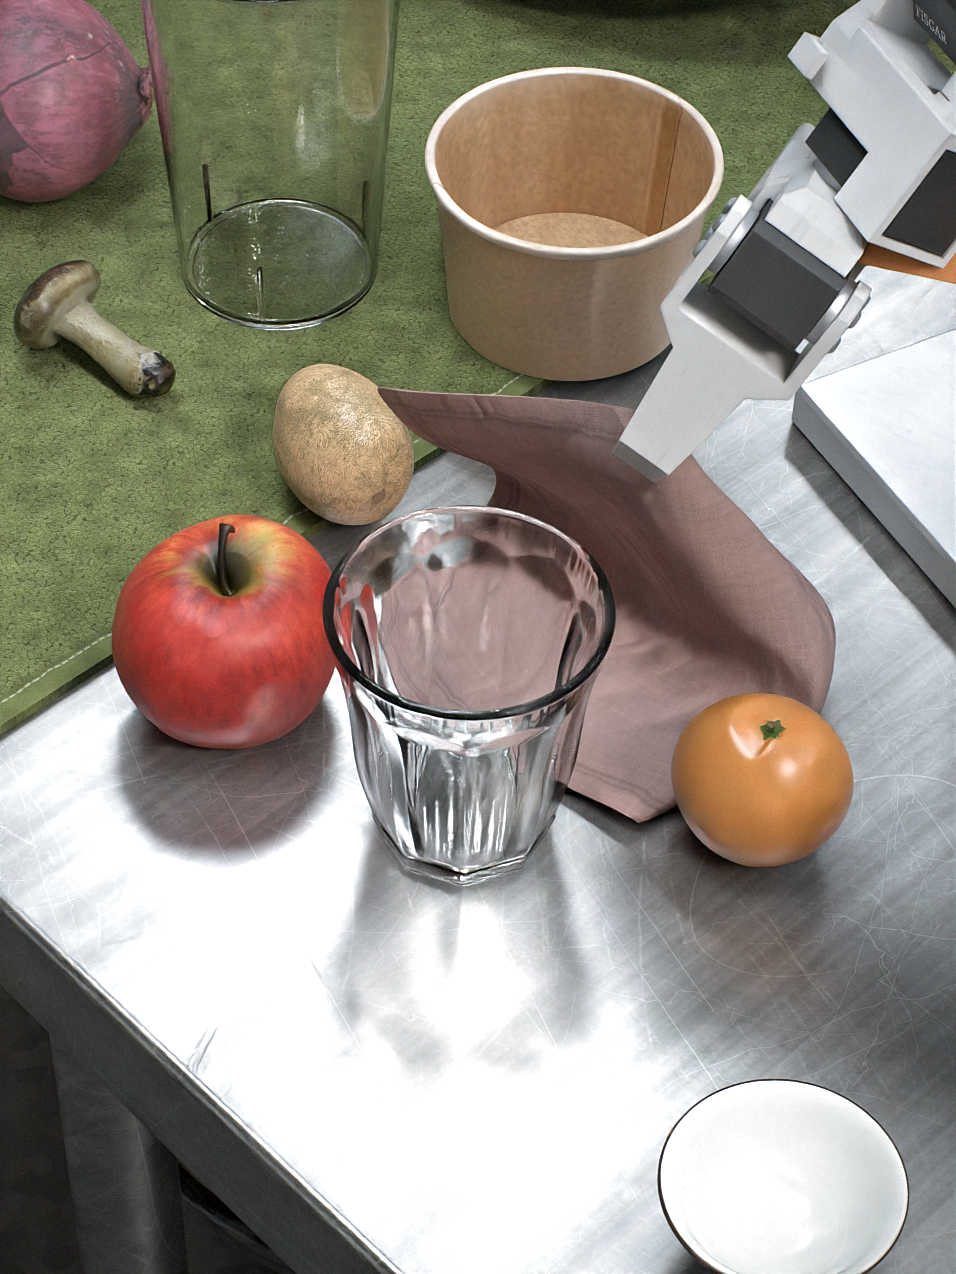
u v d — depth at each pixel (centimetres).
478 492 98.4
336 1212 79.9
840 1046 83.9
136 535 96.2
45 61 102.3
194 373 101.4
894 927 86.8
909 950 86.2
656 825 89.1
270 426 99.7
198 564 87.9
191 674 86.7
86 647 92.9
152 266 105.0
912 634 94.6
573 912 86.9
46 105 102.3
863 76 79.7
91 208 107.1
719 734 85.3
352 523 95.3
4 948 87.9
